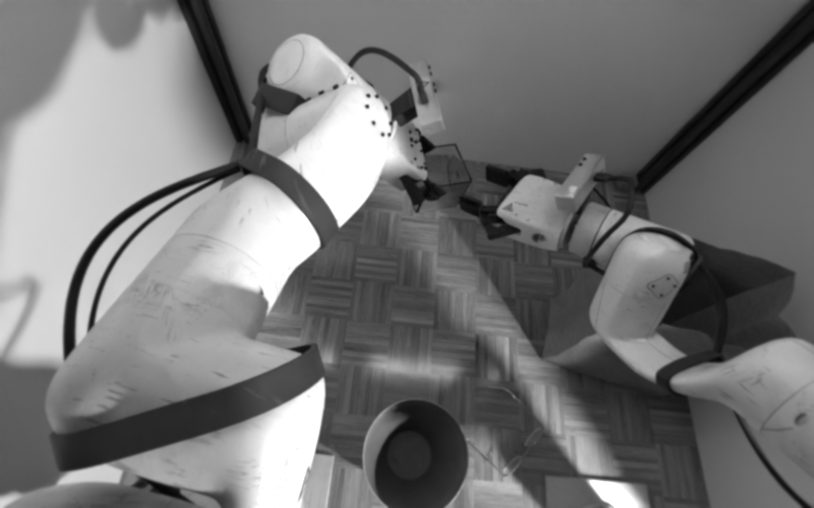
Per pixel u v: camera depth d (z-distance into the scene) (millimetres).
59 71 509
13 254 476
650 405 887
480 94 923
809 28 690
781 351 337
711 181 905
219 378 209
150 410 197
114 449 195
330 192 310
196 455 197
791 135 732
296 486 222
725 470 786
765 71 768
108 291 648
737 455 765
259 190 291
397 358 879
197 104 859
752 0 695
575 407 870
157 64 706
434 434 796
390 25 791
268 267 283
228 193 291
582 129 993
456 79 892
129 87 642
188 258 253
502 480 796
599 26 758
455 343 905
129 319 222
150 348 214
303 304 911
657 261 424
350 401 833
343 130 320
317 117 358
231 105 964
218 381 208
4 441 493
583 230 539
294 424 213
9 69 445
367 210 1032
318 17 789
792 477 663
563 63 834
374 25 794
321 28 809
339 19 789
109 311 234
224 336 237
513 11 746
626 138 1008
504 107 952
